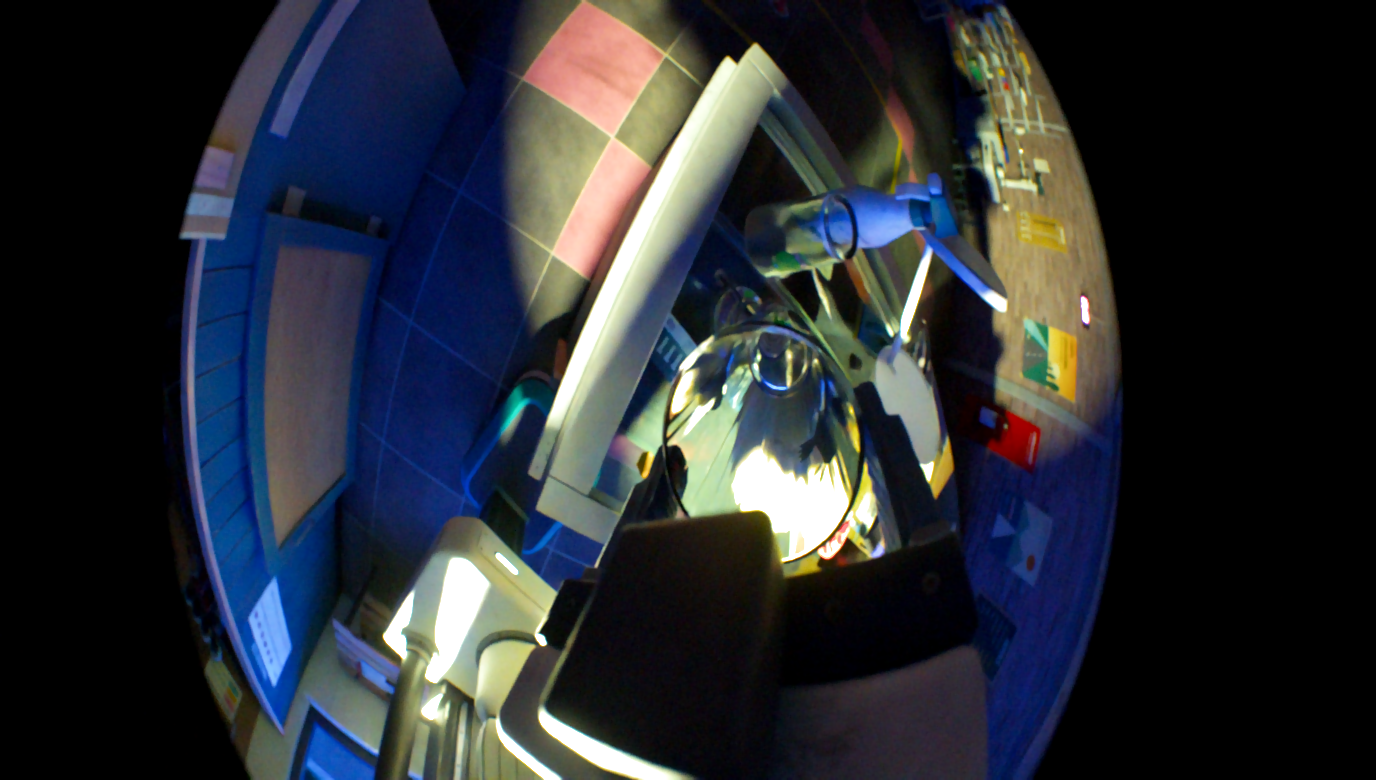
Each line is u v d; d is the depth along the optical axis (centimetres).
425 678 34.3
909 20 119.6
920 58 135.9
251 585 27.3
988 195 146.9
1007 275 135.8
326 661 75.6
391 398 109.3
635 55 102.9
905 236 169.2
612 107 107.8
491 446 101.5
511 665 37.4
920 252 178.9
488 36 82.2
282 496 45.1
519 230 111.4
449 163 95.1
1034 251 87.8
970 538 147.9
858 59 124.8
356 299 75.8
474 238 106.6
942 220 19.5
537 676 6.4
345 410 84.5
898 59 131.1
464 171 98.2
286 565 53.8
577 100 103.3
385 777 15.9
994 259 154.3
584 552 151.2
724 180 36.2
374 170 60.6
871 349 48.4
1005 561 102.2
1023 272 110.3
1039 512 74.9
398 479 117.1
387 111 51.4
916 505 5.6
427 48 50.2
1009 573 94.0
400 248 96.8
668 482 14.1
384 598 125.6
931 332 204.4
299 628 59.5
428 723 101.6
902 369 44.1
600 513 42.1
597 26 94.4
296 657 52.0
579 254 120.2
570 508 40.8
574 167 110.9
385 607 109.6
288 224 29.3
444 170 95.2
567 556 149.4
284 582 51.1
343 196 50.9
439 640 38.3
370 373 103.3
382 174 66.1
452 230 102.9
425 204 96.1
